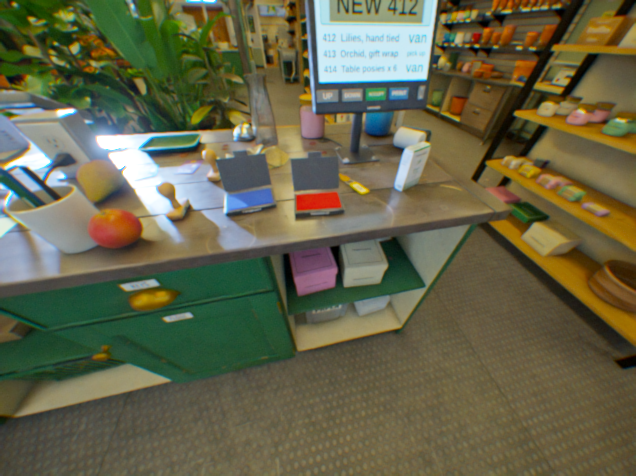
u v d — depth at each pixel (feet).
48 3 4.747
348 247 2.499
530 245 4.592
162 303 1.438
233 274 1.501
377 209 1.521
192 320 1.817
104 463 2.568
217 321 1.938
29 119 1.508
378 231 1.386
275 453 2.636
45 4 4.742
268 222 1.409
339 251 2.723
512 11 9.106
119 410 2.931
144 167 1.976
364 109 1.644
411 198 1.627
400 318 3.441
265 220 1.424
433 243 2.351
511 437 2.753
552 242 4.174
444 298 4.213
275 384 3.159
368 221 1.422
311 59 1.445
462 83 12.260
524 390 3.120
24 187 1.047
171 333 1.900
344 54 1.459
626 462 2.596
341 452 2.646
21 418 2.865
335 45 1.427
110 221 1.100
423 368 3.321
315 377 3.226
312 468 2.546
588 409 2.964
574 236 4.171
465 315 3.957
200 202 1.573
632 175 3.691
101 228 1.081
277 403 2.995
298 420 2.864
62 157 1.635
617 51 2.948
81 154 1.705
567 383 3.186
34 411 2.635
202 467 2.548
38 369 2.385
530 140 5.042
